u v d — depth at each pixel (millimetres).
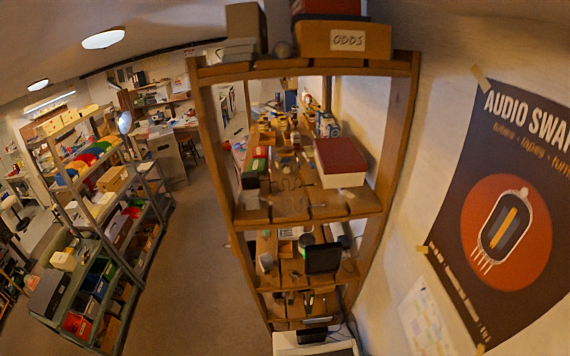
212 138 466
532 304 146
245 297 1690
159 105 3733
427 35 358
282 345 890
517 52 170
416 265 485
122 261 1471
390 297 620
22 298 1116
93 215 1344
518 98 189
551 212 146
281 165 838
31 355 645
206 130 435
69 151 2658
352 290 930
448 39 303
